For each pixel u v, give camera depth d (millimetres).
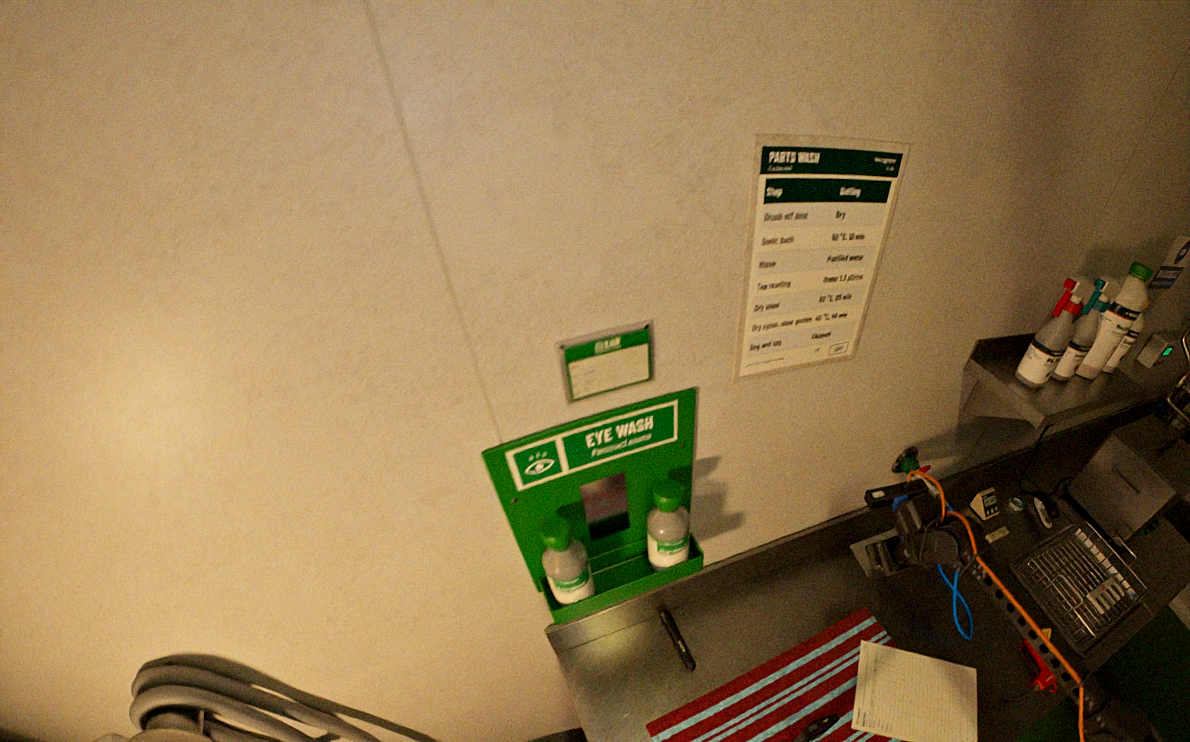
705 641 1009
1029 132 391
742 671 968
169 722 518
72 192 175
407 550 626
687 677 967
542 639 974
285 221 268
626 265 429
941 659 953
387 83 224
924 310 617
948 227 496
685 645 985
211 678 588
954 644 970
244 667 649
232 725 750
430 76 231
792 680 947
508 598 815
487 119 272
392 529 585
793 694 931
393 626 742
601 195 359
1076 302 559
